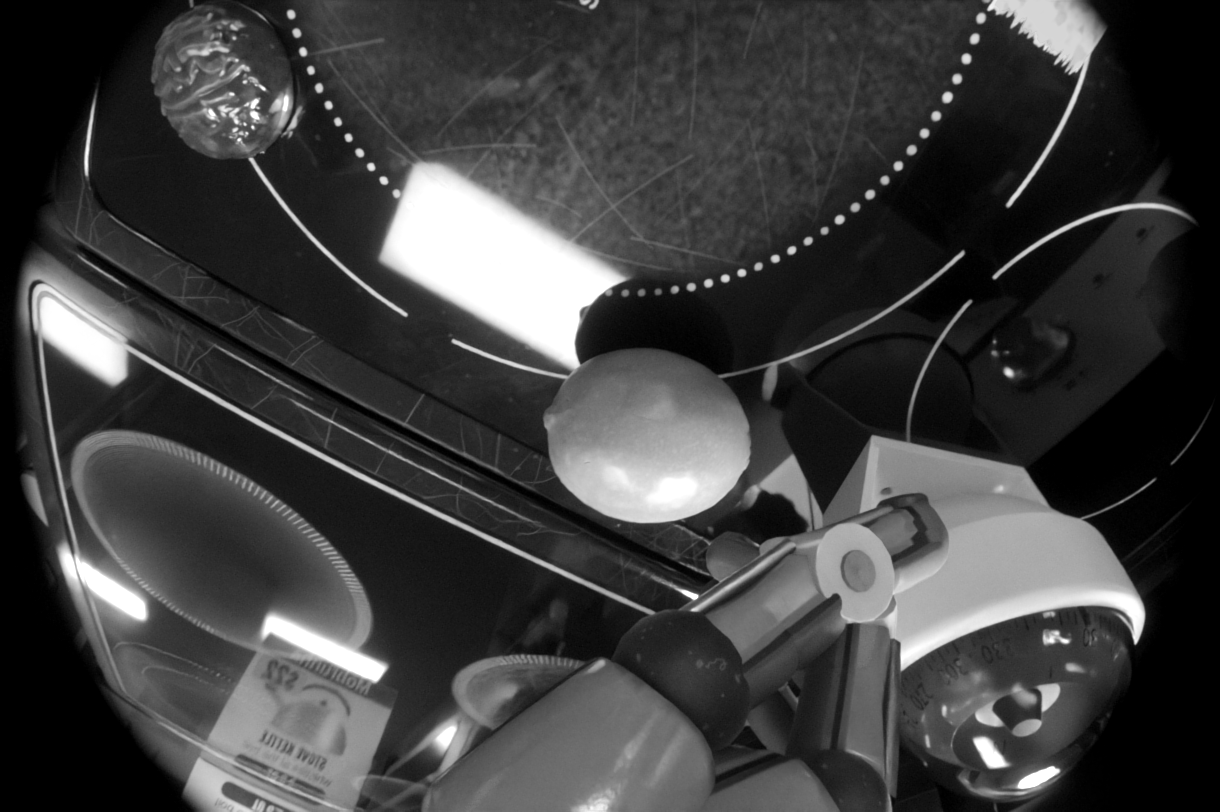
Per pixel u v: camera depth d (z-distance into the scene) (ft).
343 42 0.496
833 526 0.193
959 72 0.458
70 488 0.991
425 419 0.751
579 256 0.601
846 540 0.191
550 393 0.711
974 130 0.485
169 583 1.138
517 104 0.519
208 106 0.475
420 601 1.022
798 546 0.201
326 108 0.533
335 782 1.878
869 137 0.502
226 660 1.337
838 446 0.714
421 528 0.895
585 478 0.524
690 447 0.508
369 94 0.523
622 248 0.591
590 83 0.502
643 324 0.641
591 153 0.539
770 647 0.166
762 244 0.573
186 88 0.464
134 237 0.631
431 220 0.594
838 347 0.632
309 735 1.584
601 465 0.509
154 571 1.119
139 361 0.757
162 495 0.942
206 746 1.951
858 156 0.513
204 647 1.314
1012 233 0.534
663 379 0.527
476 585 0.970
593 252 0.597
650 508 0.524
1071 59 0.432
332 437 0.790
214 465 0.870
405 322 0.671
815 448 0.719
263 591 1.084
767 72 0.481
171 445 0.856
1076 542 0.459
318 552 0.972
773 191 0.542
